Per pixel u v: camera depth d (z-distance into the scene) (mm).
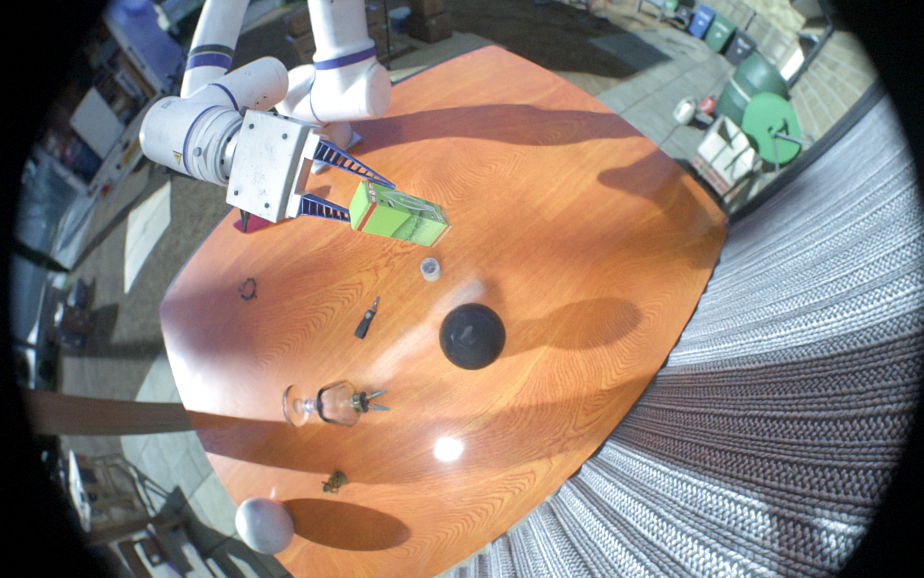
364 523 483
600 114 832
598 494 405
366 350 605
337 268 661
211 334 607
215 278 658
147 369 1282
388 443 547
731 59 2937
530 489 515
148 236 1659
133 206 1851
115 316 1401
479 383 586
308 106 534
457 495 513
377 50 2097
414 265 661
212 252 685
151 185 1917
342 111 555
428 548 468
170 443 1117
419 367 596
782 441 151
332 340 610
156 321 1407
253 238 693
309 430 547
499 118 807
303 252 675
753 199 556
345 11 346
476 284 648
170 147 164
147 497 866
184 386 553
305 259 669
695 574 118
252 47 2941
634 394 571
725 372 351
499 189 721
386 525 485
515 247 673
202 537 888
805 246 268
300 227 697
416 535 479
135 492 835
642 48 2516
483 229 687
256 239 692
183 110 159
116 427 289
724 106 1505
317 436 544
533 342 610
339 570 429
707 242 688
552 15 2682
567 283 648
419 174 738
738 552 96
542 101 841
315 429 549
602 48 2368
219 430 526
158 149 160
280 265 666
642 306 631
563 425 557
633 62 2311
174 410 603
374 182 274
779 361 230
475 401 575
